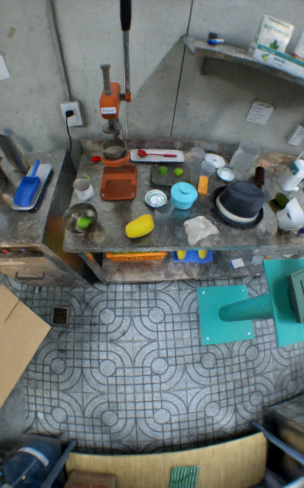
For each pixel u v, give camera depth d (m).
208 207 0.820
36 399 1.081
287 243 0.781
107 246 0.708
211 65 0.519
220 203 0.797
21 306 1.348
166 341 1.356
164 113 0.788
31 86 0.575
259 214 0.829
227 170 0.912
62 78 0.570
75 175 0.984
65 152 0.827
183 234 0.753
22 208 0.676
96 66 0.557
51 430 0.994
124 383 1.208
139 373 1.247
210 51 0.364
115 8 0.357
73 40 0.444
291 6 0.269
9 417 0.977
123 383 1.208
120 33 0.447
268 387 1.231
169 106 0.754
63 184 0.821
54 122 0.767
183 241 0.741
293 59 0.350
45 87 0.597
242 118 0.799
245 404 1.175
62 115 0.741
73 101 0.672
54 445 0.856
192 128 0.869
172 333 1.383
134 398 1.168
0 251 0.684
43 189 0.727
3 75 0.487
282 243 0.778
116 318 1.398
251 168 0.967
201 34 0.454
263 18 0.305
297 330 0.628
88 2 0.320
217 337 1.377
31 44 0.413
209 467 0.823
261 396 1.201
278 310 0.658
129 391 1.187
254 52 0.363
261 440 0.901
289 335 0.619
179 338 1.371
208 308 1.467
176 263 1.415
